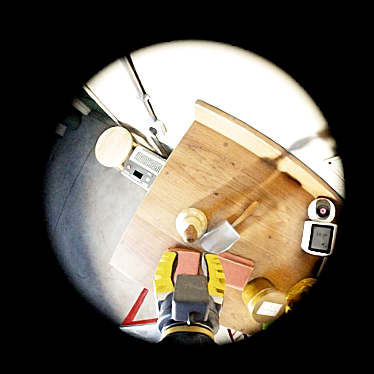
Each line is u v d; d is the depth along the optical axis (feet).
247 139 1.023
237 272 1.027
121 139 2.614
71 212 4.019
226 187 1.137
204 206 1.130
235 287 1.013
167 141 2.477
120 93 1.485
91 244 3.923
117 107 2.043
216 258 0.541
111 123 4.214
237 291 1.067
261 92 0.626
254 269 1.079
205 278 0.278
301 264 1.065
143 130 2.608
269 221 1.107
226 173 1.145
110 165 2.577
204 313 0.215
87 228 3.965
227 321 1.043
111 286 3.805
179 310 0.214
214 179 1.144
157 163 2.475
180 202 1.137
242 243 1.100
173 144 2.456
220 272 0.462
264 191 1.127
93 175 4.089
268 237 1.097
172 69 0.782
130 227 1.131
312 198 1.109
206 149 1.165
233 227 1.014
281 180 1.130
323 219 0.898
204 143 1.169
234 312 1.050
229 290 1.070
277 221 1.105
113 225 3.953
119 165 2.755
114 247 3.902
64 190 4.086
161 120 1.725
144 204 1.142
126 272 1.102
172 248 1.094
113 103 1.942
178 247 1.110
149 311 3.718
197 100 0.961
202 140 1.171
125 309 3.732
